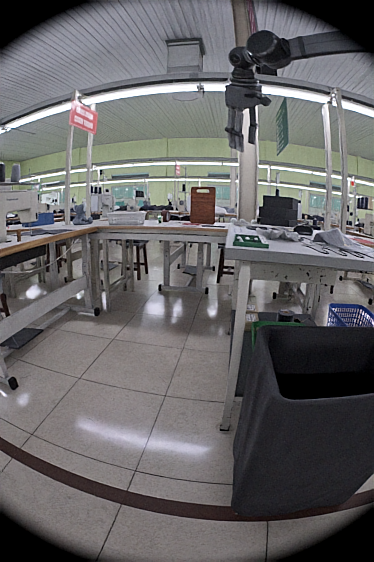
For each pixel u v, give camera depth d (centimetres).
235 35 207.4
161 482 75.9
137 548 46.3
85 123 223.9
